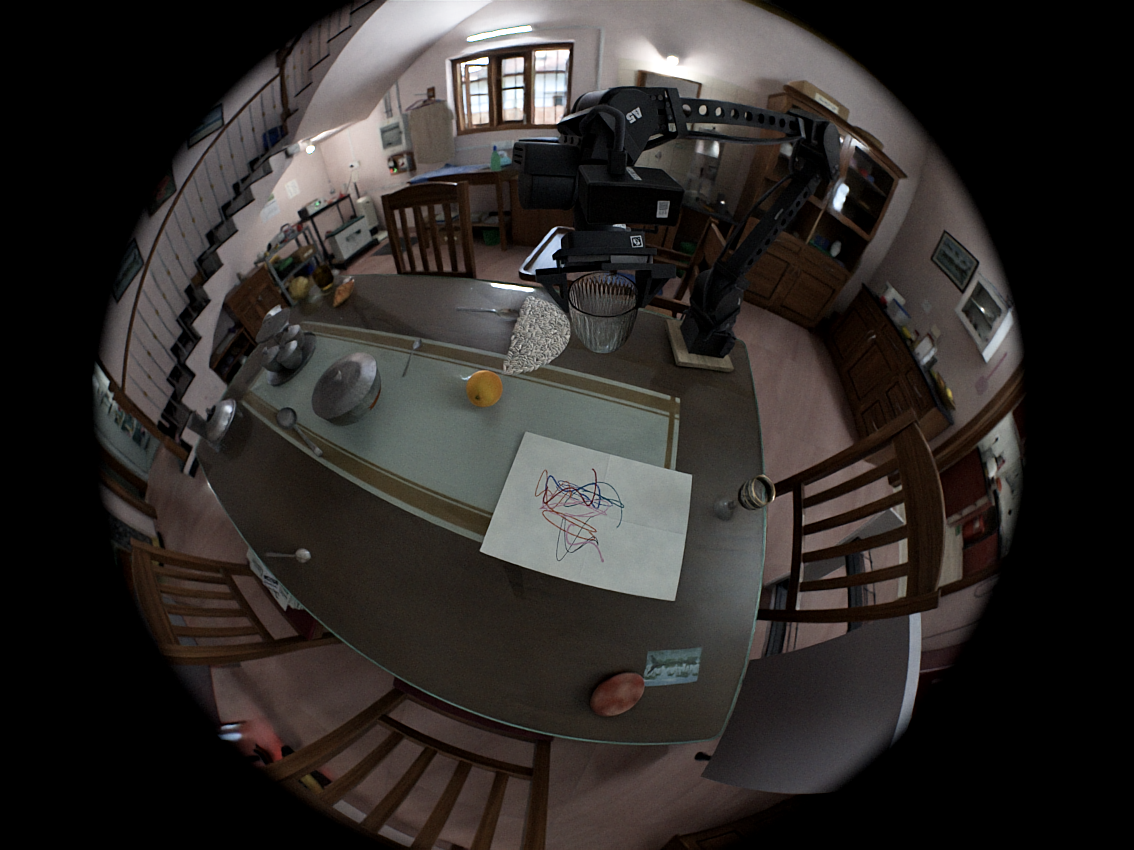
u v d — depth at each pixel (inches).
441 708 15.41
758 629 32.10
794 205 10.87
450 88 46.90
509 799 13.96
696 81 32.96
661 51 26.60
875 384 47.74
